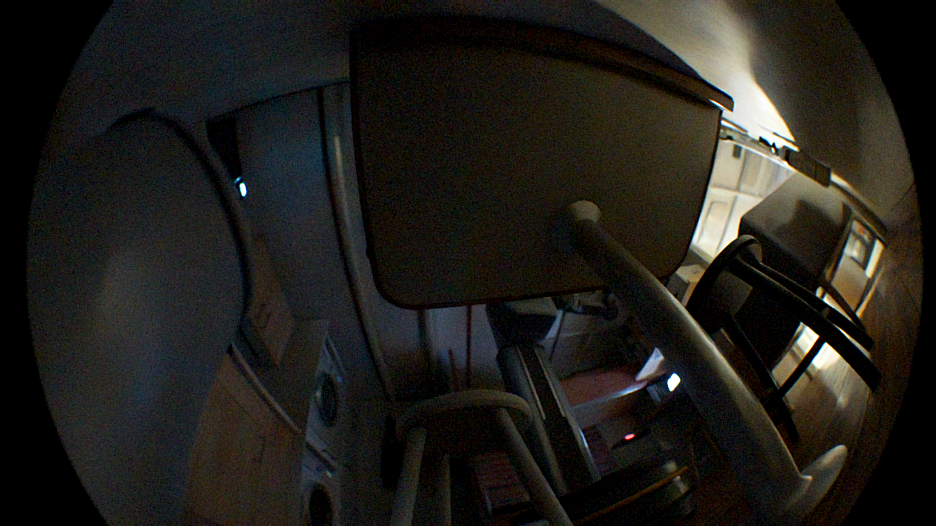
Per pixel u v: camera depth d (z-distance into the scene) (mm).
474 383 3011
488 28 350
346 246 1852
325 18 256
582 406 2104
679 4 140
